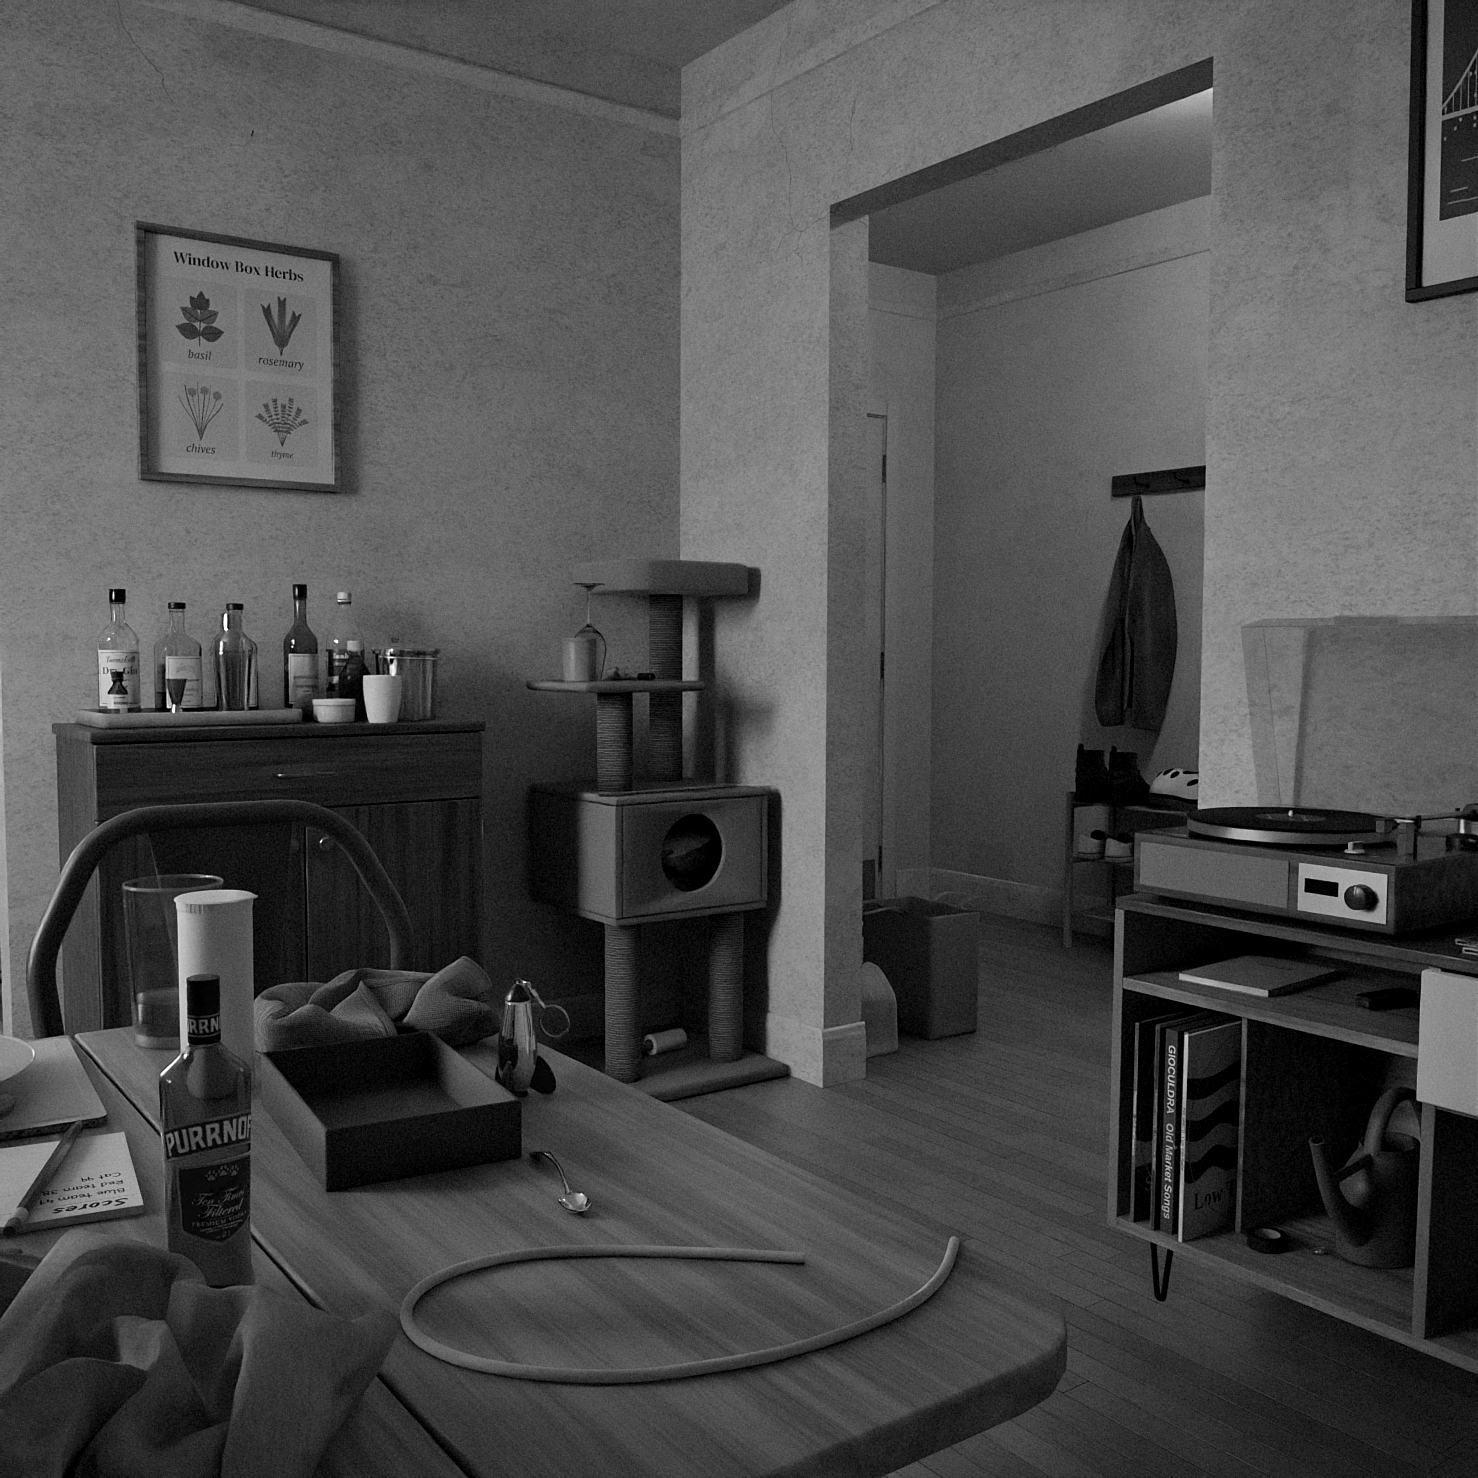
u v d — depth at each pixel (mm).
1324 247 2287
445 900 3073
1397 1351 2115
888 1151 2979
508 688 3565
